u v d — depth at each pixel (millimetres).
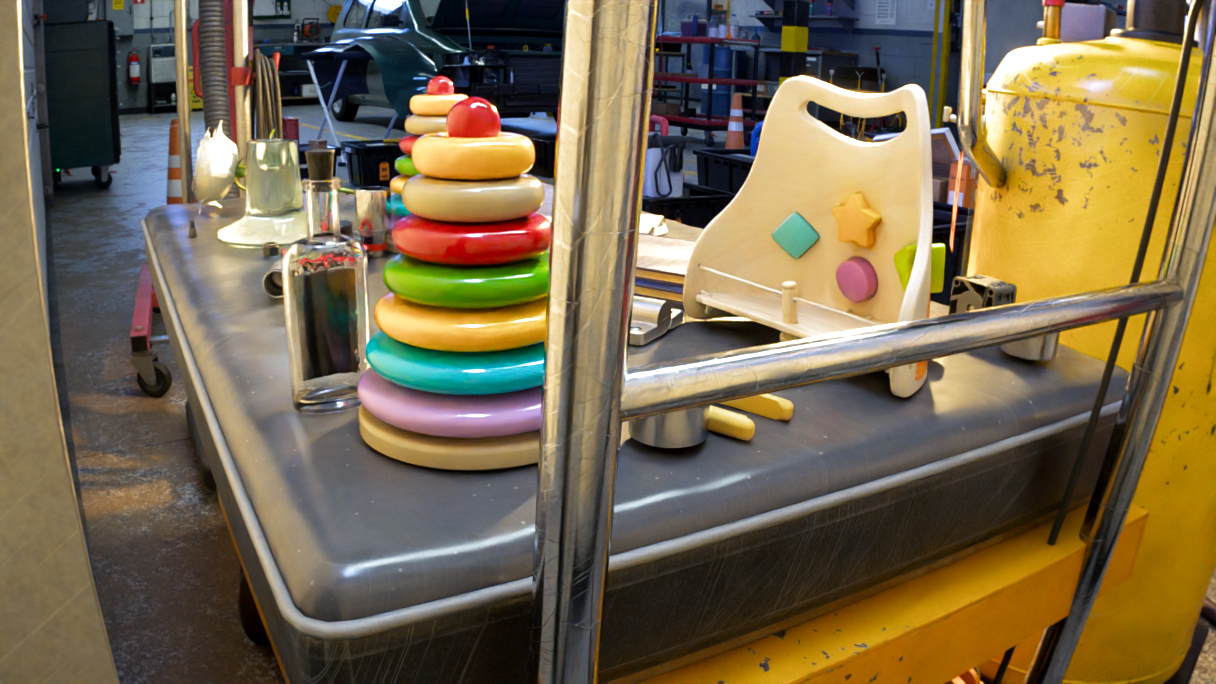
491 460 422
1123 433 527
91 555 1274
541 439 307
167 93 11940
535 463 436
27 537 131
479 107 422
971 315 390
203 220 1028
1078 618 572
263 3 12162
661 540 405
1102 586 591
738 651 457
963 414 514
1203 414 736
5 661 133
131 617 1138
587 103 256
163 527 1375
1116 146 705
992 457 518
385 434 433
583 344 283
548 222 446
